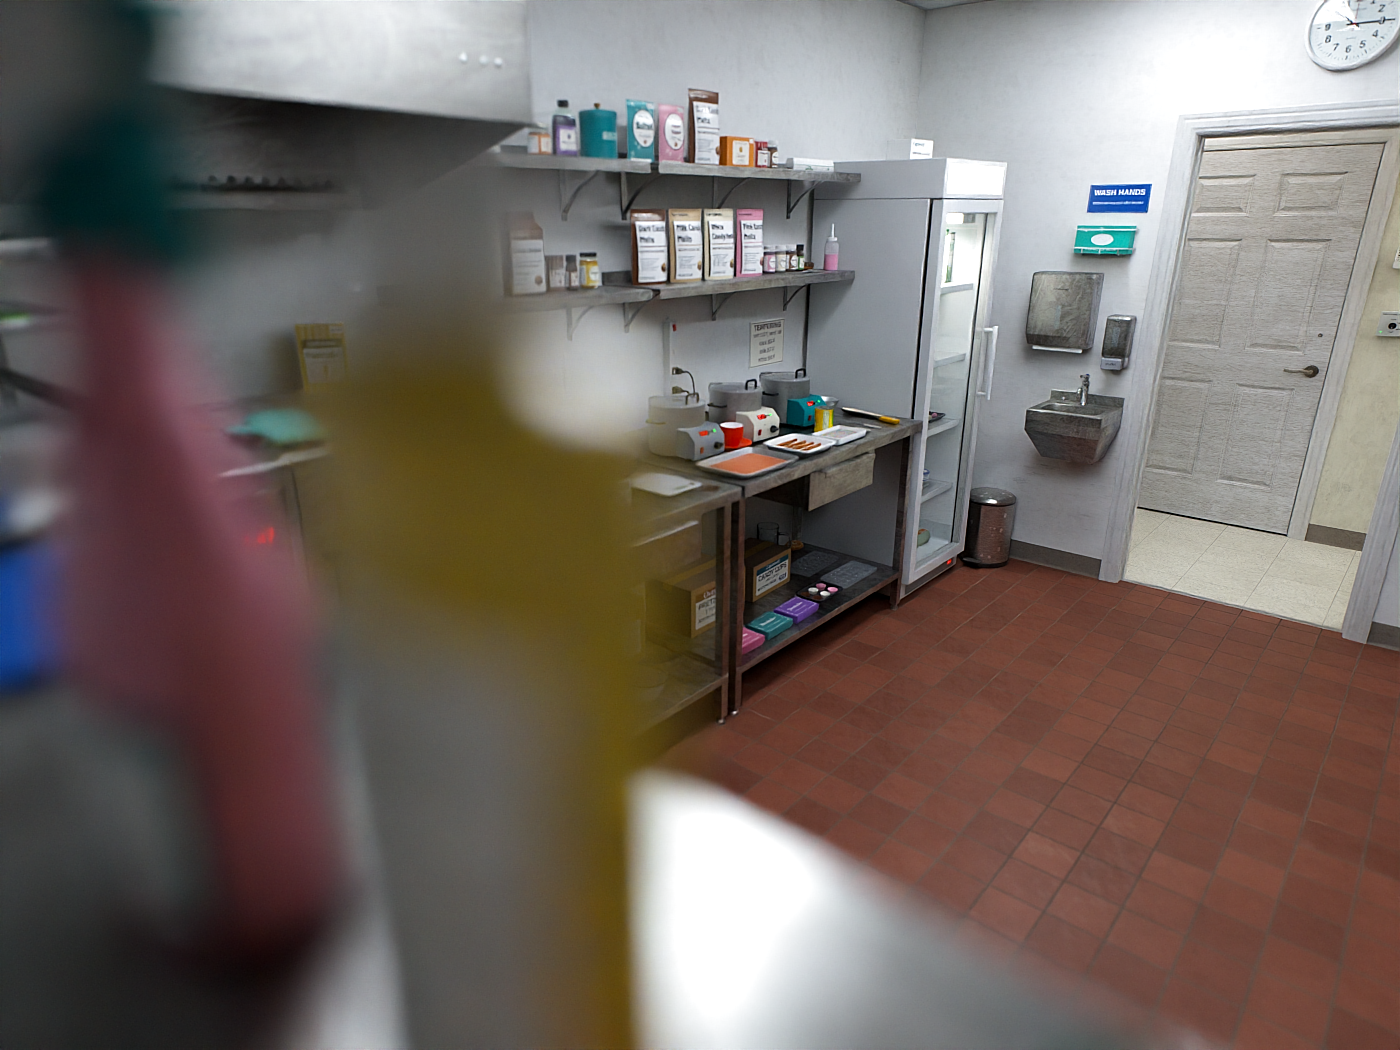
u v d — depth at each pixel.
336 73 1.590
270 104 2.185
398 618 0.146
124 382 0.243
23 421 0.683
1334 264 4.717
